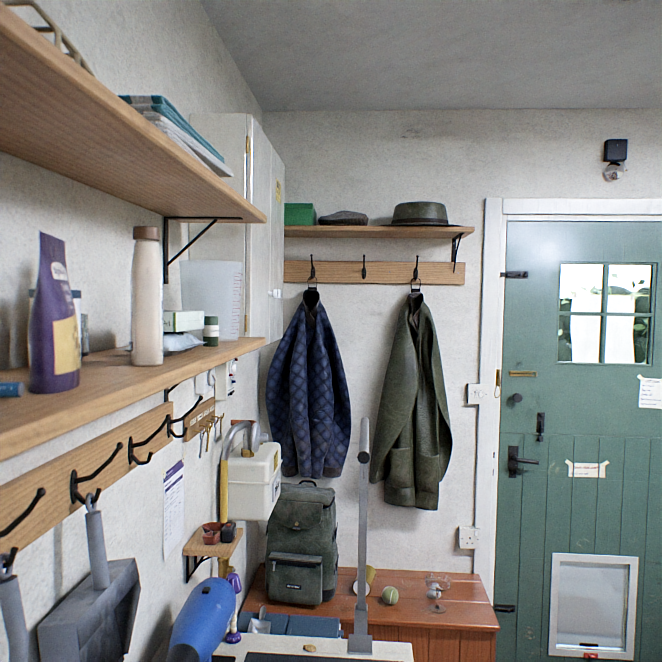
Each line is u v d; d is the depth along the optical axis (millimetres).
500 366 2438
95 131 630
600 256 2381
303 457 2358
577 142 2361
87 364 807
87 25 942
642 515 2431
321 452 2365
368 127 2422
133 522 1174
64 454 884
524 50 1817
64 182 885
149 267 785
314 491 2244
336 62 1933
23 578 797
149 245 797
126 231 1111
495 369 2423
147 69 1194
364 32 1711
